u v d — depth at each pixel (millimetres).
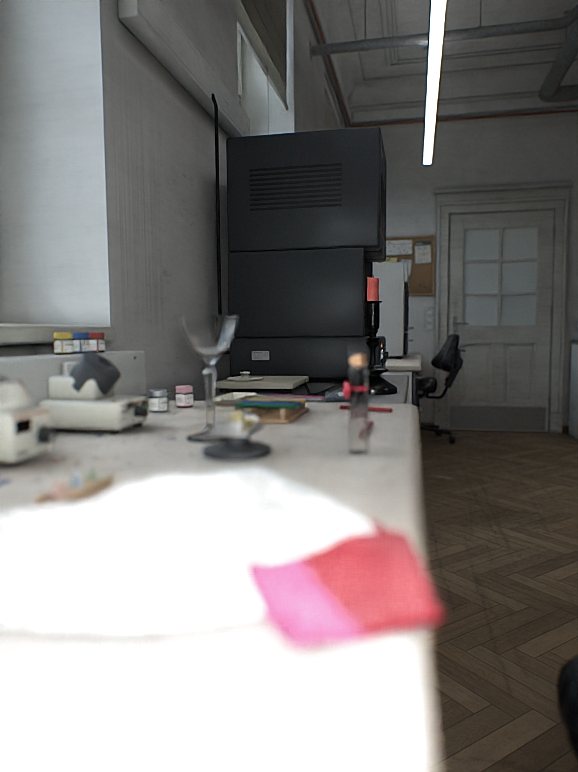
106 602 276
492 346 5663
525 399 5643
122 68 1398
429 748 212
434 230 5681
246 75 3386
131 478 568
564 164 5398
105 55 1322
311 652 255
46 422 661
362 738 200
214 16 2025
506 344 5635
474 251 5639
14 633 273
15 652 257
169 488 297
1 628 278
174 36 1565
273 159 1874
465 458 4490
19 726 208
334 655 252
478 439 5288
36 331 1065
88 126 1324
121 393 1174
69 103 1329
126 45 1416
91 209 1339
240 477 339
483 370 5700
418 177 5670
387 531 346
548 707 1500
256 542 333
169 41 1534
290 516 389
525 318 5595
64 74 1325
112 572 282
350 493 509
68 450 710
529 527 2887
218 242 1888
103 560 286
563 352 5508
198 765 188
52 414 833
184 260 1783
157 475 580
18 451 615
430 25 2841
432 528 2884
